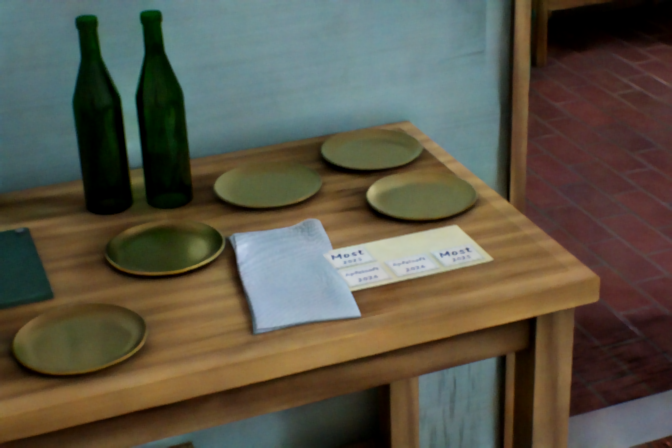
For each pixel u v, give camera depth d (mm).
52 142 2052
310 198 1987
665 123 4465
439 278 1743
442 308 1670
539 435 1851
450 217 1909
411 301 1690
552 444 1868
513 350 1788
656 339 3205
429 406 2559
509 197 2410
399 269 1761
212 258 1794
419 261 1780
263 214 1942
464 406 2592
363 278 1742
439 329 1668
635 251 3627
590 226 3777
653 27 5419
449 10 2215
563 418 1855
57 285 1764
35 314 1695
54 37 1985
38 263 1799
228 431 2406
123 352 1598
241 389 1648
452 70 2265
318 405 2458
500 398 2619
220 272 1781
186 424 1640
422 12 2198
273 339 1616
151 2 2018
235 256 1822
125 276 1780
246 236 1869
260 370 1592
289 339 1615
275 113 2174
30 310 1705
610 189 4000
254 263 1794
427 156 2116
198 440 2390
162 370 1561
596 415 2924
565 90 4789
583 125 4476
